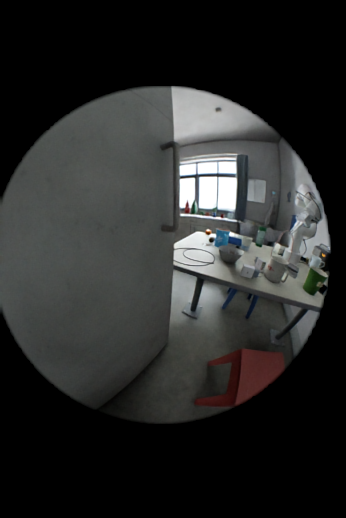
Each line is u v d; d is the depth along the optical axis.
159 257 0.333
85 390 0.154
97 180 0.135
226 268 0.431
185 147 1.954
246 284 0.321
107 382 0.245
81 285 0.158
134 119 0.122
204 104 0.593
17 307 0.064
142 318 0.341
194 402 0.281
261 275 0.357
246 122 0.670
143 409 0.250
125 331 0.282
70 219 0.122
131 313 0.287
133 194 0.200
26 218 0.070
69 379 0.119
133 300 0.282
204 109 0.695
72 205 0.119
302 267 0.358
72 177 0.103
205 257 0.539
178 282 1.498
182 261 0.503
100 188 0.144
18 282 0.069
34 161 0.050
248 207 1.769
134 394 0.342
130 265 0.246
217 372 0.449
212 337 0.733
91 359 0.185
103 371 0.224
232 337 0.689
